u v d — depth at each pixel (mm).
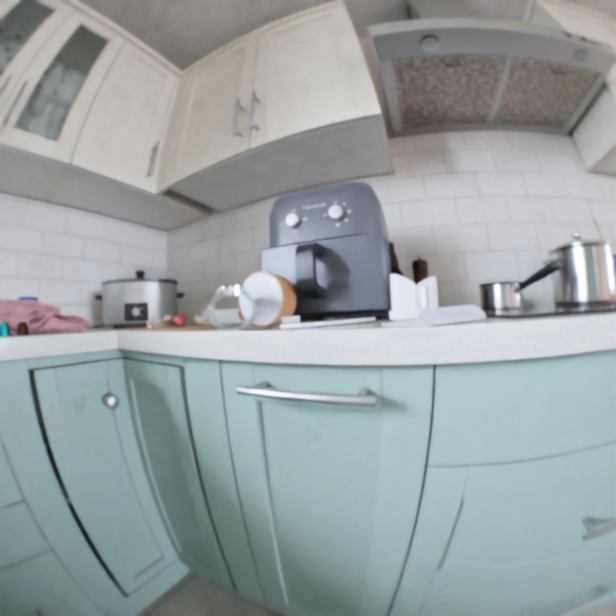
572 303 432
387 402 282
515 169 634
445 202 754
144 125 742
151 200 886
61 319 472
